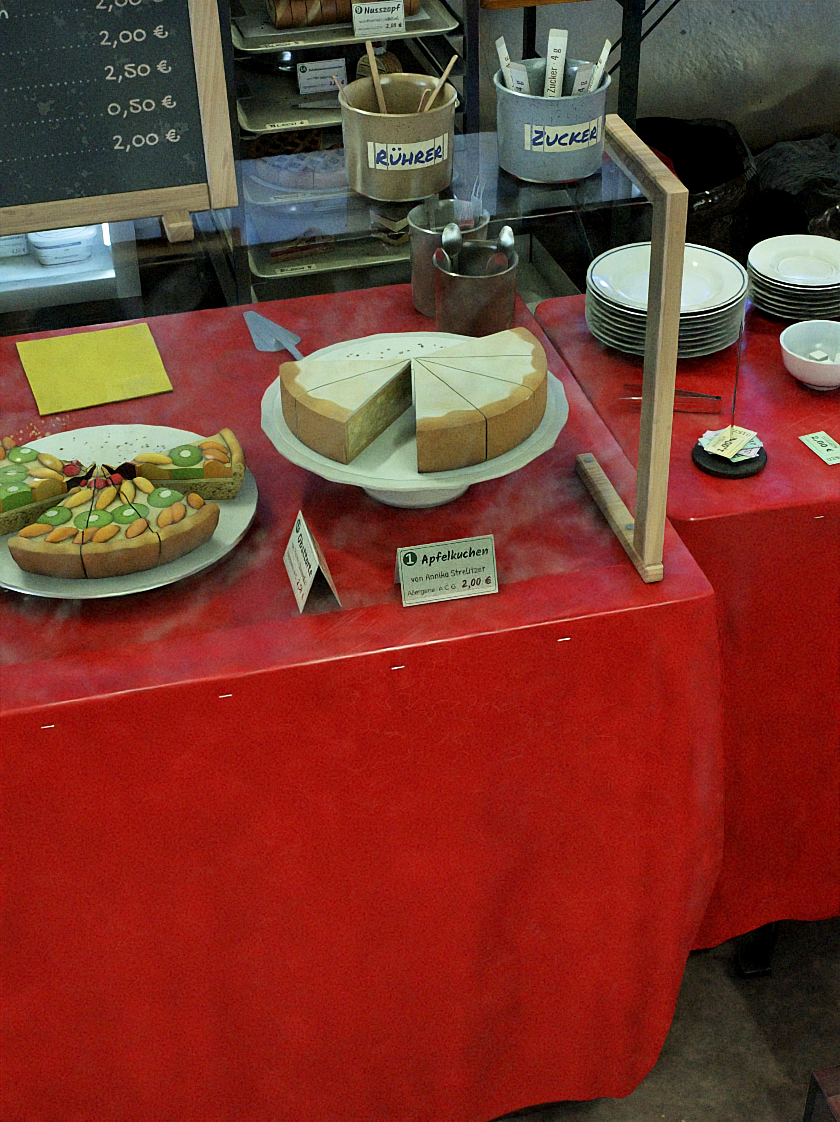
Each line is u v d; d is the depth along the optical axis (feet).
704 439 6.315
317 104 10.606
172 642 5.292
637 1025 6.333
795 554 6.224
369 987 5.899
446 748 5.481
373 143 4.665
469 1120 6.437
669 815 5.799
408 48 11.406
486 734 5.494
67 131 4.492
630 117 11.171
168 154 4.573
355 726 5.362
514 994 6.185
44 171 4.515
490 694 5.424
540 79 4.950
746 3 13.792
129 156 4.552
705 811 5.841
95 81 4.462
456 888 5.774
